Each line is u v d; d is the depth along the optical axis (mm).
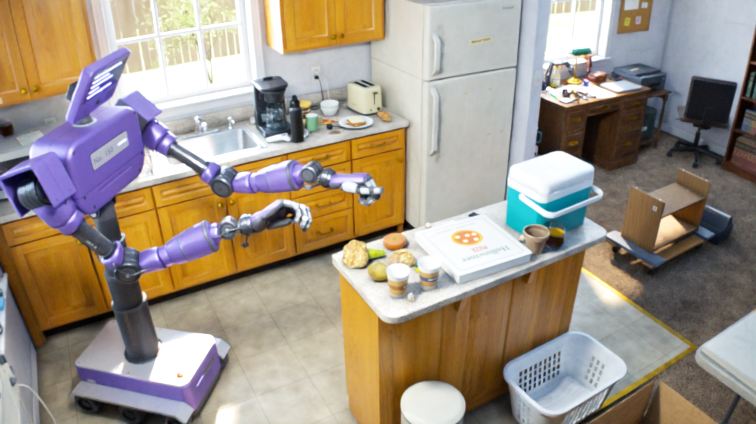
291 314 3541
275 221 2415
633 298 3599
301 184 2598
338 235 4015
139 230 3272
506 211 2632
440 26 3471
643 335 3284
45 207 1985
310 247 3936
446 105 3759
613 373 2774
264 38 3759
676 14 5610
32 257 3013
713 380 2937
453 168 4030
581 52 4952
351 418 2824
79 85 1980
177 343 2903
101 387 2765
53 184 1952
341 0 3562
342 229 4007
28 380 2844
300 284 3811
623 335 3293
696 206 3978
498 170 4260
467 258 2342
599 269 3892
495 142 4121
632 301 3573
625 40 5494
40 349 3244
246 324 3461
